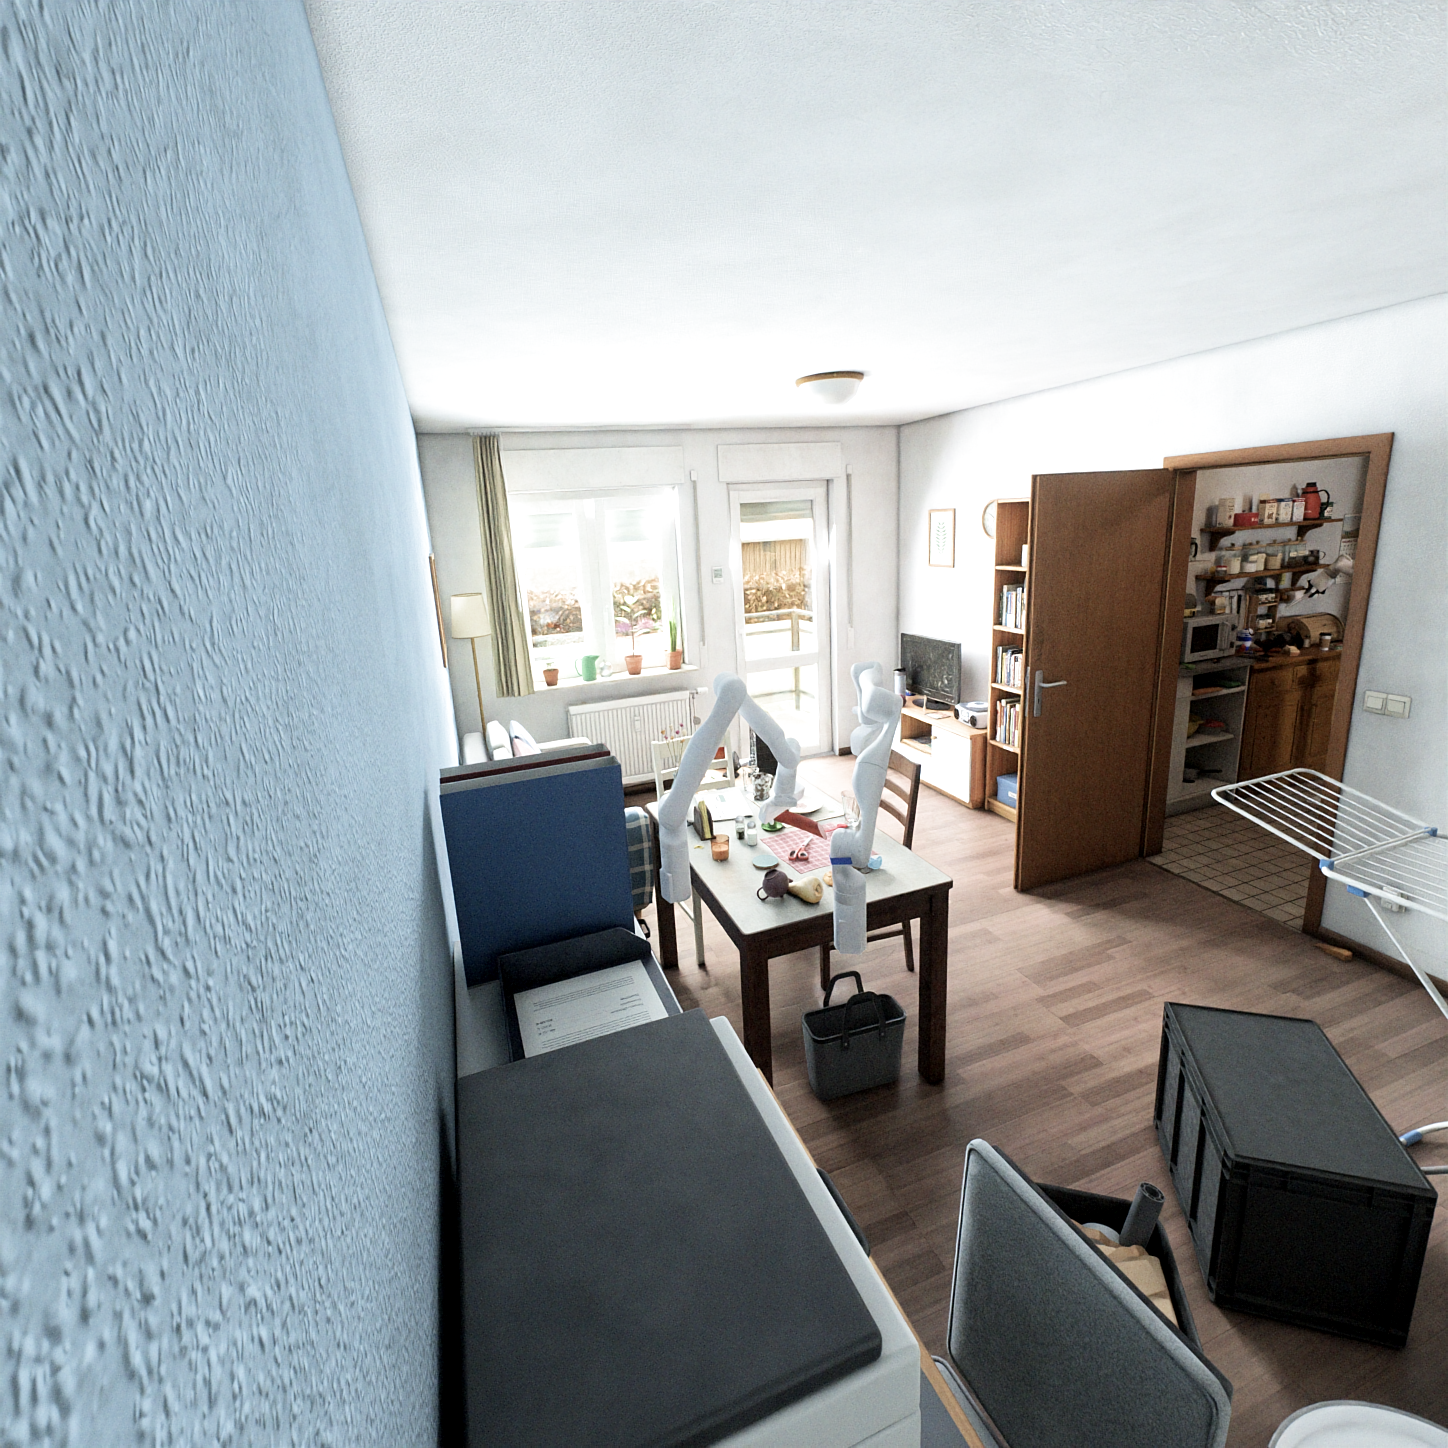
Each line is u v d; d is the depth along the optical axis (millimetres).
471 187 1367
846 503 5682
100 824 156
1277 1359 1709
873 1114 2467
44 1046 128
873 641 6014
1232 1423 1597
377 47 962
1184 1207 2070
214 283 305
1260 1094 1903
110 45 223
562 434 4855
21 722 133
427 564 3089
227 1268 190
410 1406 400
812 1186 651
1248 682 4594
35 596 143
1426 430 2698
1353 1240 1695
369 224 1499
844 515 5697
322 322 647
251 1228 210
